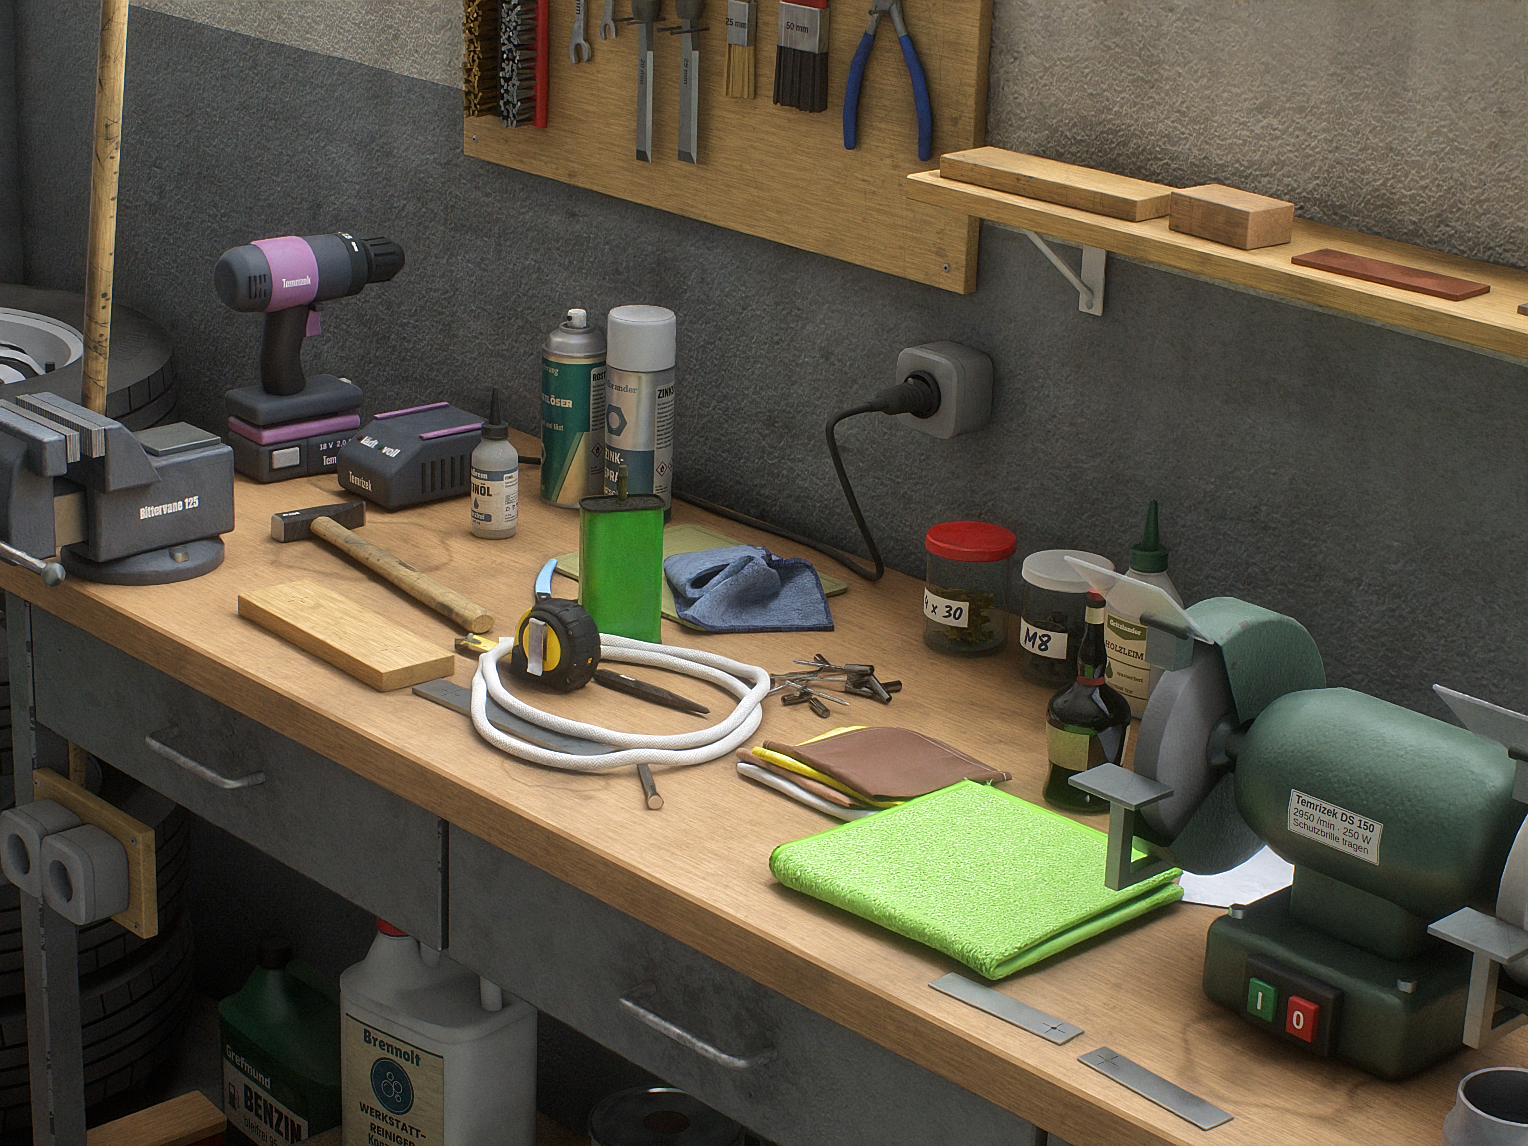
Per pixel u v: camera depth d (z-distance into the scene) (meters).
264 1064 3.402
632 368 2.795
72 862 2.724
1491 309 2.117
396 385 3.286
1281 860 2.196
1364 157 2.320
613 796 2.264
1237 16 2.376
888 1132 2.070
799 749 2.307
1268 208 2.257
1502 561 2.300
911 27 2.604
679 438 2.968
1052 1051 1.916
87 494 2.620
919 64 2.597
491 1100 3.040
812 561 2.777
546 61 2.957
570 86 2.946
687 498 2.919
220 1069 3.676
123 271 3.644
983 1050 1.924
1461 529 2.322
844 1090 2.094
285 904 3.674
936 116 2.604
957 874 2.103
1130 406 2.539
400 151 3.199
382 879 2.459
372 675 2.444
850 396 2.782
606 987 2.269
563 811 2.235
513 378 3.138
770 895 2.114
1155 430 2.525
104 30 2.707
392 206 3.228
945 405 2.621
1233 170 2.411
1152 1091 1.868
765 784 2.295
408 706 2.413
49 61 3.670
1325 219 2.357
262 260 2.864
